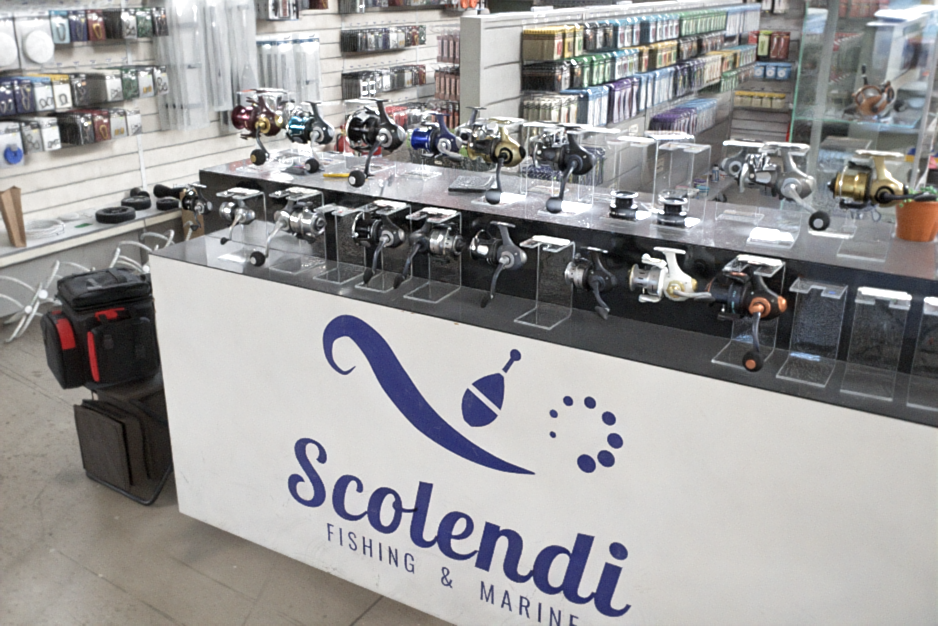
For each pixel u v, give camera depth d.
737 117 8.412
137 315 2.630
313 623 2.258
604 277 1.860
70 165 4.868
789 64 7.953
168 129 5.389
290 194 2.269
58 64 4.686
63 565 2.474
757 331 1.693
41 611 2.295
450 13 7.728
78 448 3.083
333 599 2.345
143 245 4.471
